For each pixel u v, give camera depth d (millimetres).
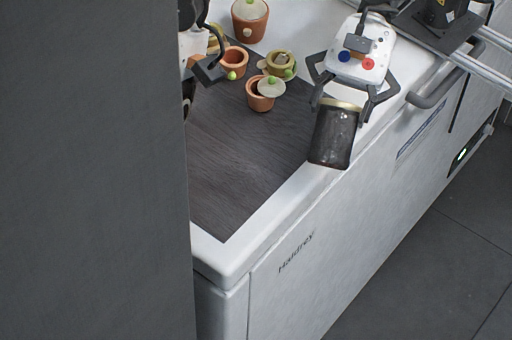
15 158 612
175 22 692
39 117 609
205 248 1272
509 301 2223
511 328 2173
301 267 1565
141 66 685
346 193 1546
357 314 2182
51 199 681
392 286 2239
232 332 1421
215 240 1282
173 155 817
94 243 781
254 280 1366
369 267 2106
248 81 1433
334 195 1487
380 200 1806
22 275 706
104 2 600
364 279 2136
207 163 1375
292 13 1616
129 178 769
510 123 2605
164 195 848
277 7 1625
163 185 834
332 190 1459
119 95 681
